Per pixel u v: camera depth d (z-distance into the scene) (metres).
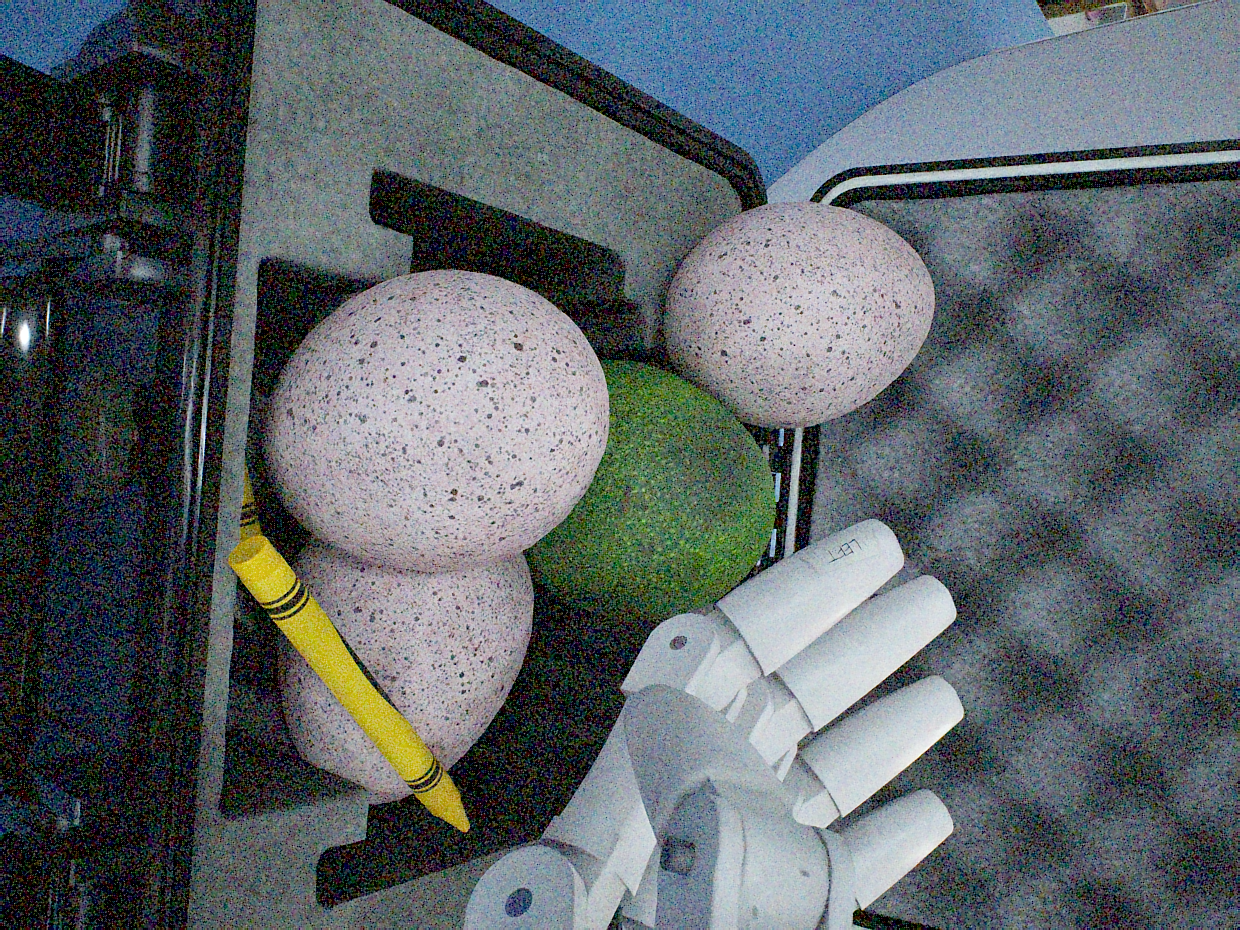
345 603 0.215
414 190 0.212
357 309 0.183
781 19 0.437
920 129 0.431
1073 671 0.274
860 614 0.171
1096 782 0.277
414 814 0.257
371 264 0.198
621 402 0.233
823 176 0.421
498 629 0.225
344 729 0.213
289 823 0.192
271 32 0.178
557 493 0.184
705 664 0.151
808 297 0.238
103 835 0.170
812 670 0.167
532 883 0.130
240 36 0.171
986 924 0.281
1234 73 0.359
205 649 0.173
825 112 0.472
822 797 0.176
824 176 0.420
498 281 0.188
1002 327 0.284
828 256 0.240
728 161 0.286
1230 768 0.258
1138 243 0.270
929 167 0.290
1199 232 0.269
